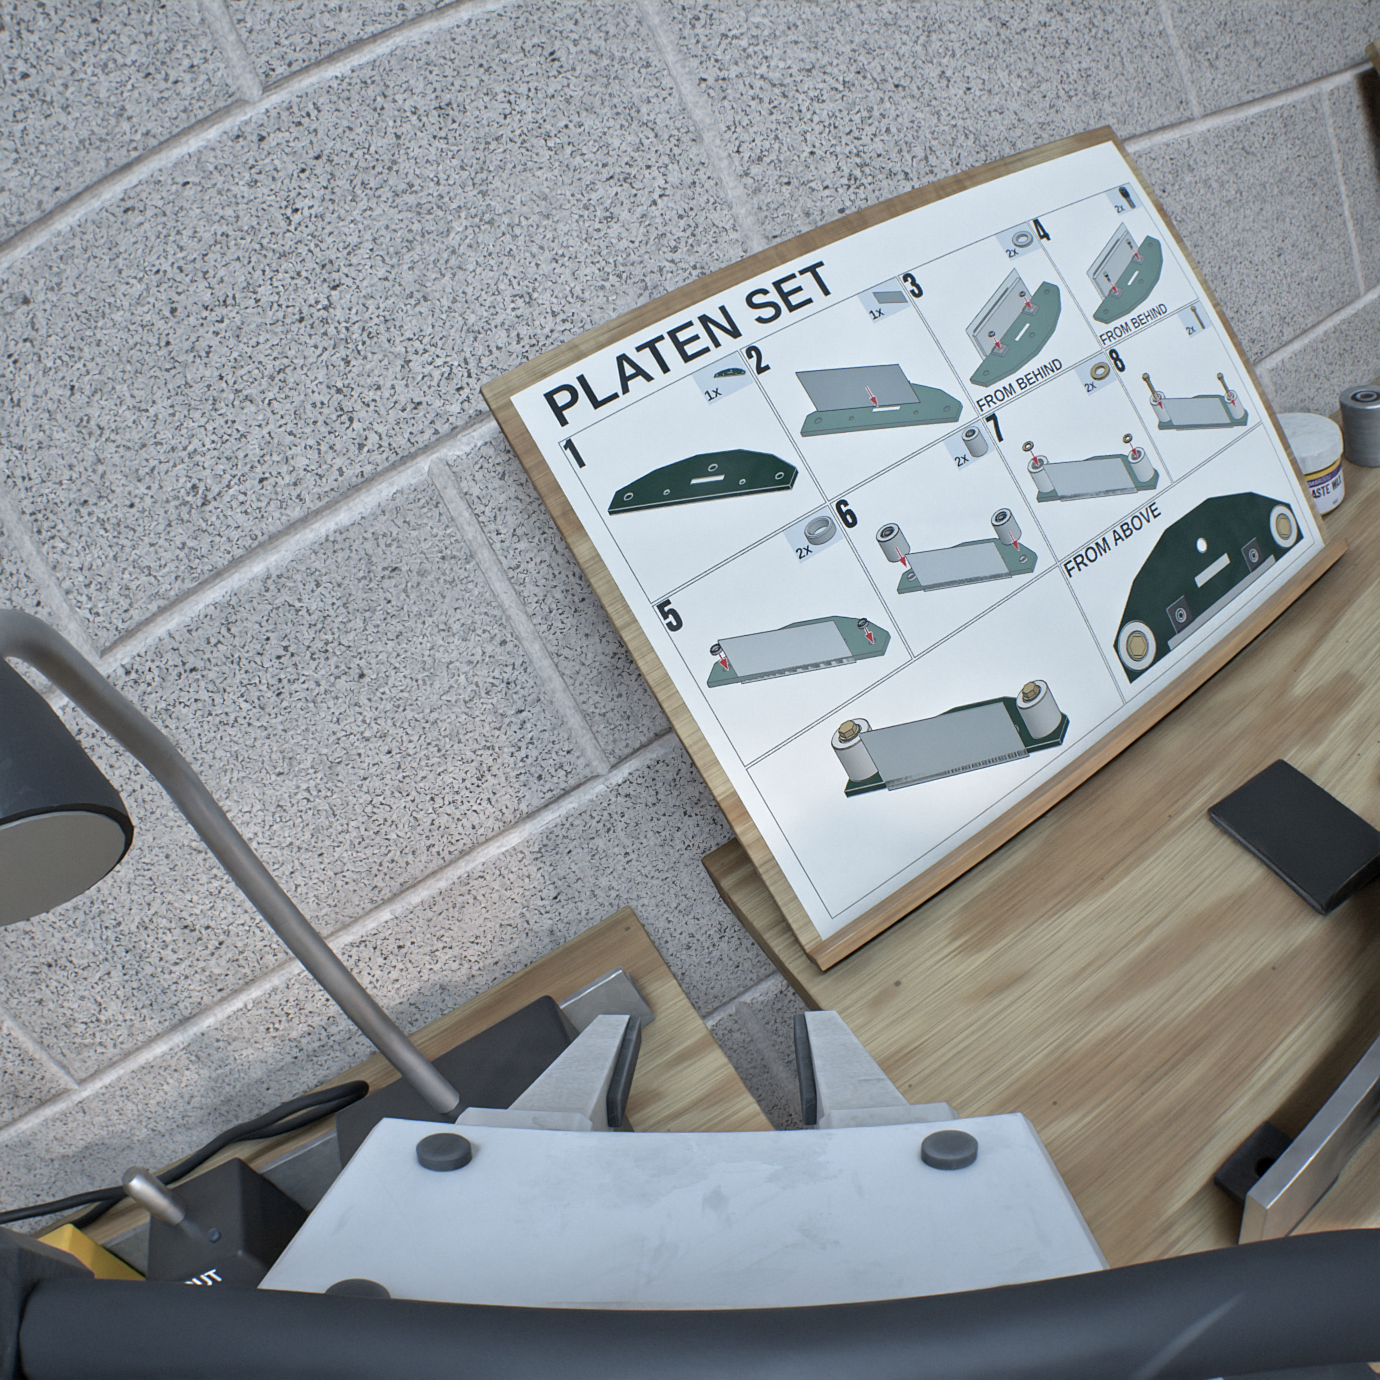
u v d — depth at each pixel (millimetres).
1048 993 384
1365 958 310
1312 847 363
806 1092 133
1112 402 494
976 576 473
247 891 328
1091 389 491
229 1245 346
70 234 347
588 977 518
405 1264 71
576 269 449
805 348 458
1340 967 314
